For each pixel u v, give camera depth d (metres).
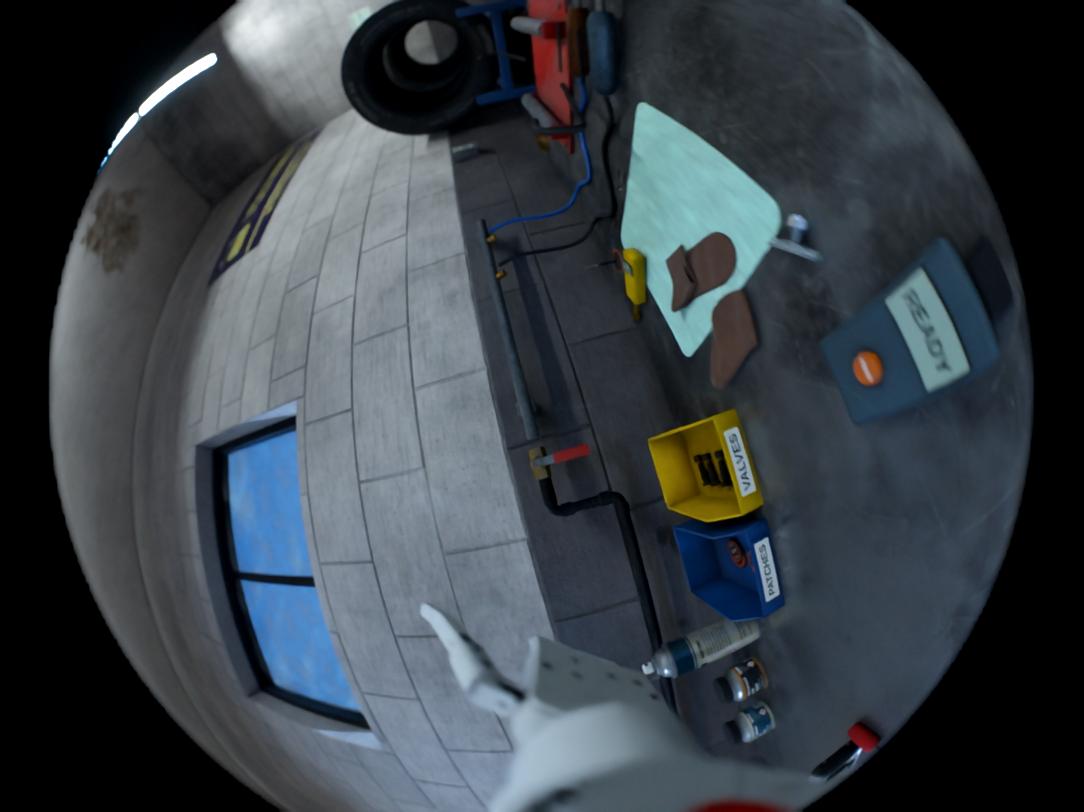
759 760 0.250
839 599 0.160
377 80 0.772
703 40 0.129
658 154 0.308
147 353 1.031
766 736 0.201
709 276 0.315
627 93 0.295
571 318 0.710
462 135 1.086
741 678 0.277
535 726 0.071
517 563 0.551
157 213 0.876
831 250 0.144
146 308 0.989
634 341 0.678
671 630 0.473
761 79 0.113
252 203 1.299
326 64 1.120
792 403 0.236
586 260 0.763
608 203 0.545
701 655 0.307
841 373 0.149
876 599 0.111
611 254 0.639
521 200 0.867
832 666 0.136
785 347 0.230
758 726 0.202
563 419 0.637
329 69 1.183
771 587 0.265
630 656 0.463
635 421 0.622
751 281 0.252
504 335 0.630
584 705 0.083
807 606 0.209
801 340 0.207
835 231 0.133
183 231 1.305
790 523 0.254
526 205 0.856
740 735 0.206
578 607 0.512
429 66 1.295
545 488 0.526
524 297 0.740
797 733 0.131
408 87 1.100
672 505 0.496
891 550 0.110
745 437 0.333
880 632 0.091
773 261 0.211
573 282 0.742
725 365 0.321
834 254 0.142
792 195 0.157
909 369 0.089
